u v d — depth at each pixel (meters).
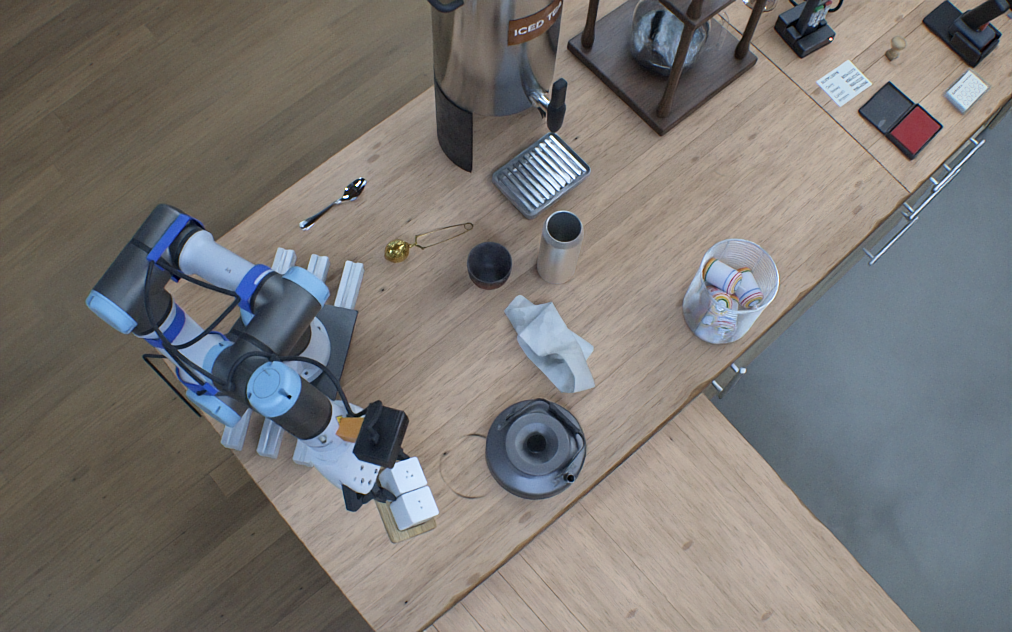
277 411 1.135
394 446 1.181
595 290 1.729
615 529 1.632
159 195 2.813
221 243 1.754
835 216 1.786
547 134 1.818
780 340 2.675
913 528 2.489
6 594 2.400
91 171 2.842
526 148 1.804
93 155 2.861
